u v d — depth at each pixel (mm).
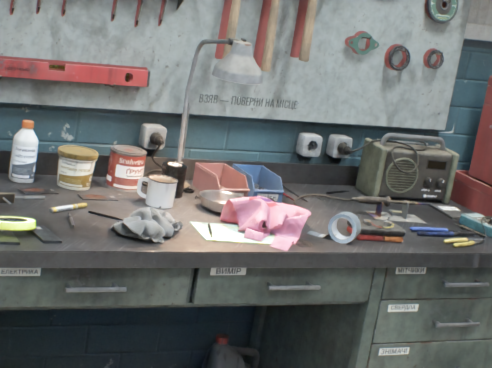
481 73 4575
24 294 3265
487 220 4132
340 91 4279
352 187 4420
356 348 3841
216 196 3900
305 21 4076
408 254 3745
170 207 3766
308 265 3589
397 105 4404
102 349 4185
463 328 3999
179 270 3458
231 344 4418
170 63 3960
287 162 4302
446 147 4600
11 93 3750
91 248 3280
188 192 3974
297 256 3563
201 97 4044
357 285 3755
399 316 3864
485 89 4606
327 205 4119
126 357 4237
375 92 4346
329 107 4278
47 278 3282
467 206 4519
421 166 4332
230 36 3954
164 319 4262
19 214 3460
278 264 3541
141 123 4012
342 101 4295
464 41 4500
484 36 4534
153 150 4061
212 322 4357
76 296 3336
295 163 4310
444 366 4009
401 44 4338
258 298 3605
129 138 4008
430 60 4413
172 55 3955
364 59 4286
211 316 4344
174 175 3866
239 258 3476
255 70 3672
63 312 4078
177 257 3384
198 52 3936
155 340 4269
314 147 4300
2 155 3819
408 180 4327
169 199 3751
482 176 4512
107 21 3823
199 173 4037
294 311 4190
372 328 3829
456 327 3984
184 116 3999
